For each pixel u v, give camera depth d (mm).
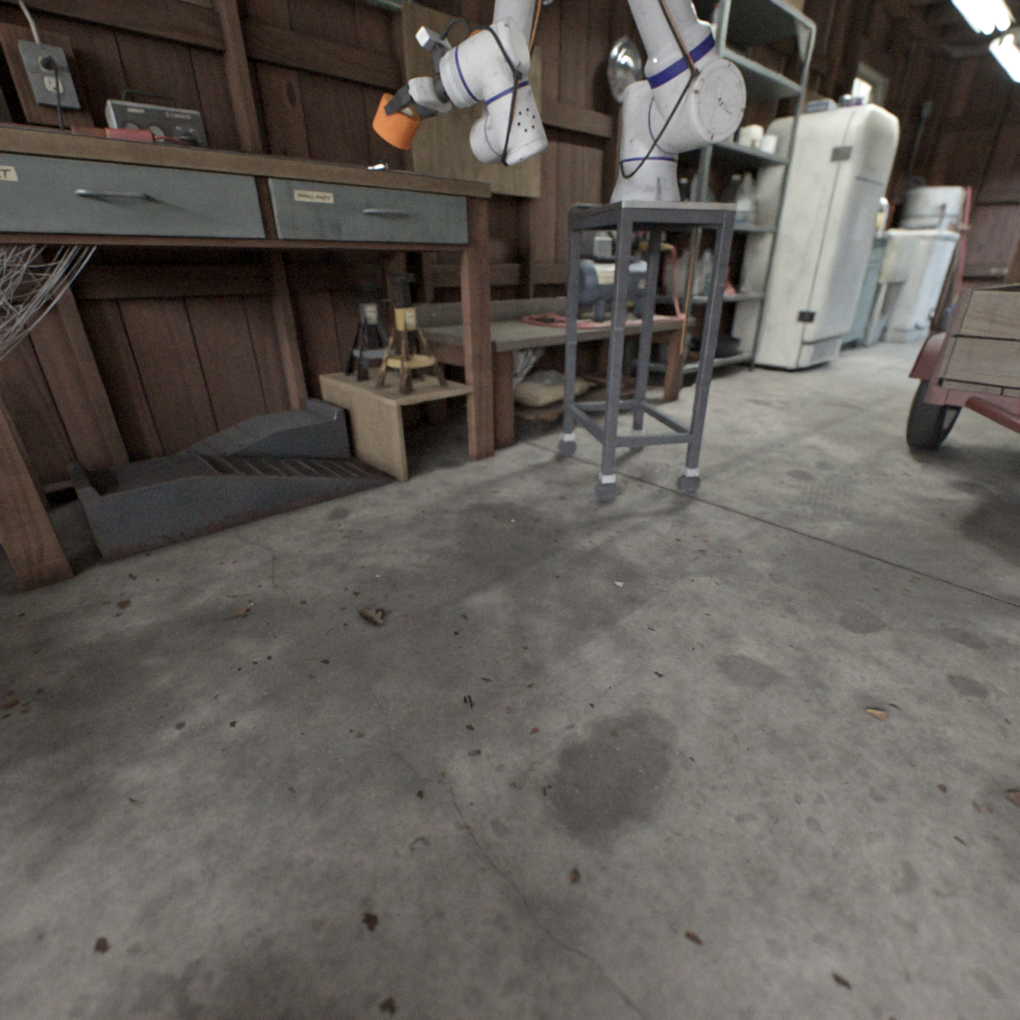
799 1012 543
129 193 1076
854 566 1334
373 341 1996
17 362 1564
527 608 1165
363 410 1878
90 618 1129
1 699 922
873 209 3430
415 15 1887
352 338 2216
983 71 5222
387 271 2071
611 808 742
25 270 1482
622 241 1354
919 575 1298
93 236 1103
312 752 824
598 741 844
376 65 1905
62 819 725
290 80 1786
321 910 625
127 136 1101
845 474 1912
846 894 643
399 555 1371
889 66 4471
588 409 1998
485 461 2013
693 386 3244
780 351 3659
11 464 1131
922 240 4720
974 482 1852
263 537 1457
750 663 1010
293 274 1944
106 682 959
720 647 1051
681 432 1657
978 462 2039
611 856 682
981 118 5298
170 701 918
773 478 1871
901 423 2527
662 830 714
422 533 1481
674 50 1178
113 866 670
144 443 1843
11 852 685
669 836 706
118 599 1191
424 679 967
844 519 1577
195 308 1816
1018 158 5230
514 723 876
